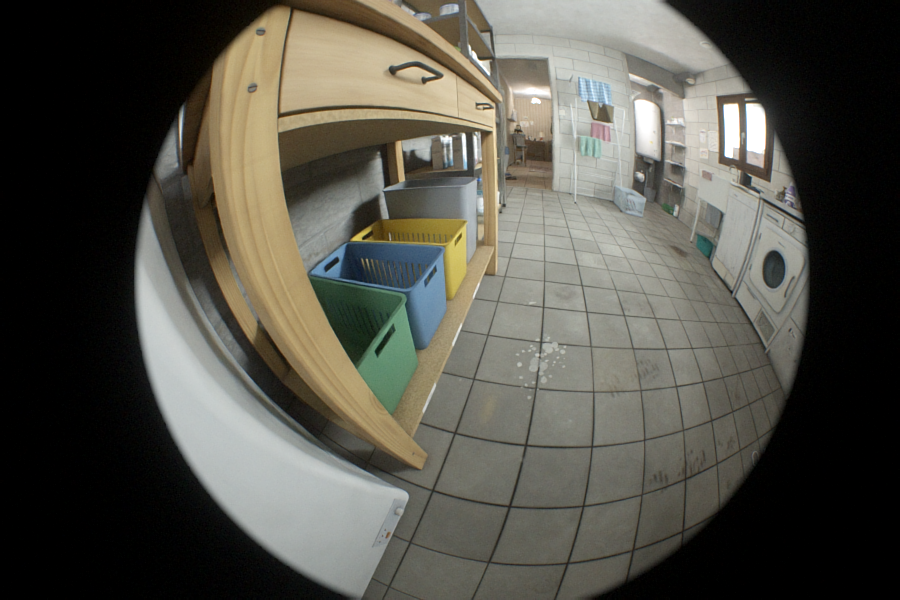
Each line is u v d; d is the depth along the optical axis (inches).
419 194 32.25
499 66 117.98
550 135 257.89
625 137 80.12
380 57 6.02
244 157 2.75
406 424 16.57
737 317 24.79
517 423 21.91
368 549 5.14
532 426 21.33
